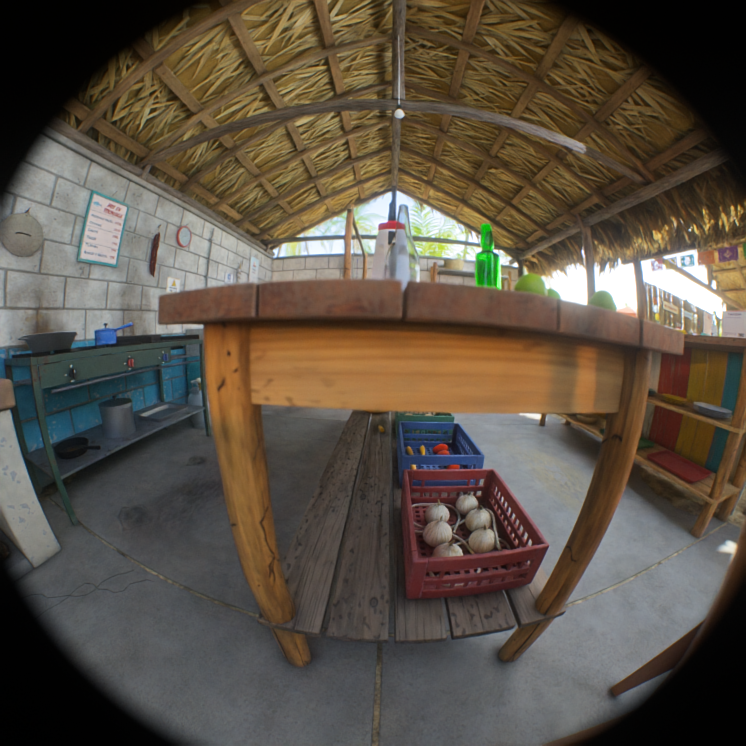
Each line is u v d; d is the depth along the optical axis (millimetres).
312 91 1556
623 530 811
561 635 431
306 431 2293
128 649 268
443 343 301
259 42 795
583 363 297
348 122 2216
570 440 2075
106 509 780
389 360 306
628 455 290
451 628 382
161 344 1374
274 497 1279
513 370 302
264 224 3859
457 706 294
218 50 718
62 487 560
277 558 368
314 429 2355
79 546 494
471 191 3334
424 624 396
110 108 627
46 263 644
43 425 508
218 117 1360
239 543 333
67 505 564
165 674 256
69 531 527
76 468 669
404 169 3715
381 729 248
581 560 328
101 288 1155
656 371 1306
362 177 3789
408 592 460
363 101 1165
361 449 1323
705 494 557
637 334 231
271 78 1172
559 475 1484
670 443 1100
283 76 1240
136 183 1149
